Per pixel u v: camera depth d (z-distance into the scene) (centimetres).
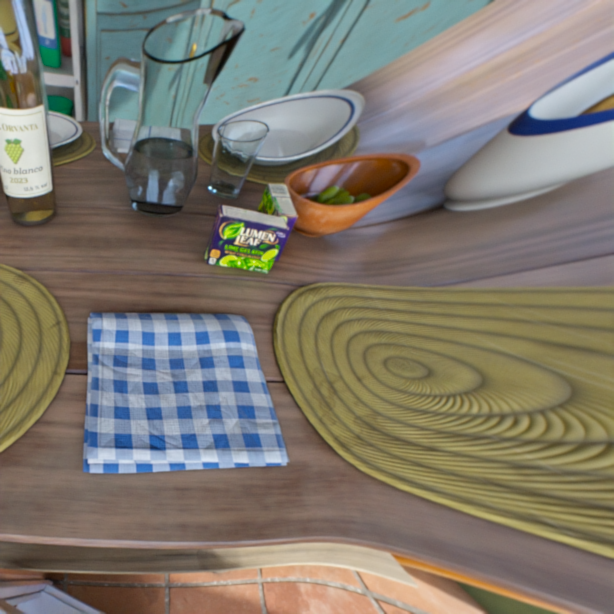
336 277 41.0
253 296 37.9
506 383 30.7
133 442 27.4
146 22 158.3
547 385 30.6
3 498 25.2
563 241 40.9
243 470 26.6
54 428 28.5
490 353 32.6
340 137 61.3
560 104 47.0
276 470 26.5
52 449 27.4
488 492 25.5
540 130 42.3
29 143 35.0
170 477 26.2
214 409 29.2
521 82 58.6
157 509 24.9
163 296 37.6
